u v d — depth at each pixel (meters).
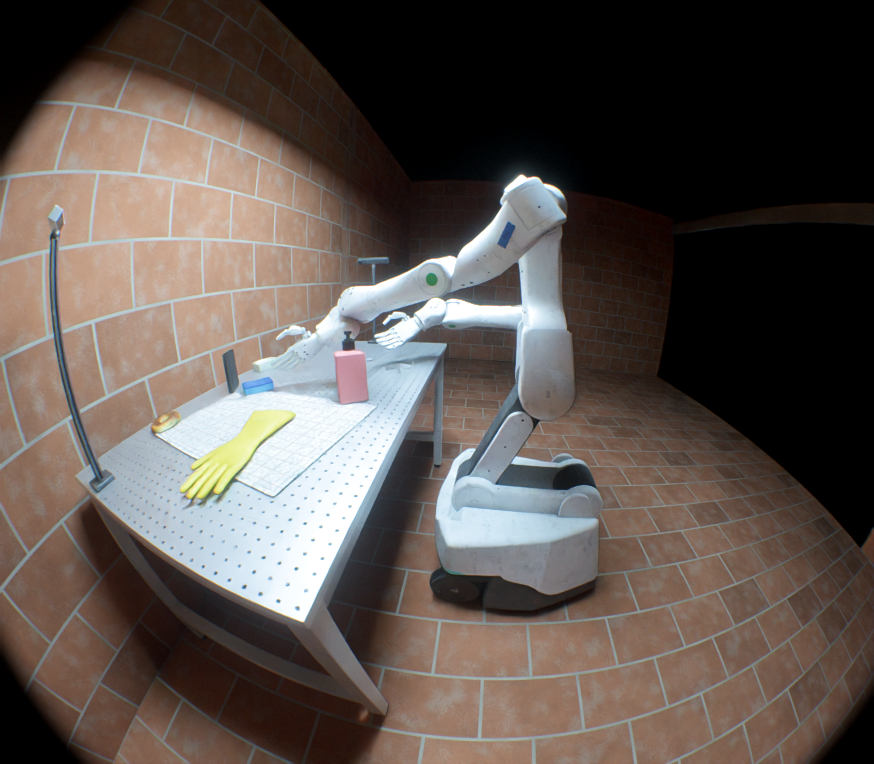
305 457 0.503
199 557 0.261
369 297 0.725
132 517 0.272
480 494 0.903
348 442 0.574
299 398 0.766
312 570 0.290
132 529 0.253
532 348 0.712
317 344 0.820
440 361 1.405
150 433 0.518
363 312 0.762
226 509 0.353
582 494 0.828
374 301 0.722
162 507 0.317
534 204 0.436
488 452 0.881
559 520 0.851
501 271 0.564
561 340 0.692
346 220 1.830
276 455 0.499
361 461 0.513
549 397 0.753
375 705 0.444
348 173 1.674
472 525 0.839
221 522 0.327
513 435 0.847
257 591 0.245
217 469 0.414
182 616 0.486
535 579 0.811
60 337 0.188
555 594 0.852
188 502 0.345
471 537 0.794
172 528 0.287
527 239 0.481
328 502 0.405
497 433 0.857
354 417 0.669
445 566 0.825
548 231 0.487
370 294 0.723
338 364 0.699
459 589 0.889
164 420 0.557
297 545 0.321
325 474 0.468
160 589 0.470
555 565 0.811
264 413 0.614
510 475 1.055
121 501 0.291
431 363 1.150
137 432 0.511
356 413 0.690
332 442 0.559
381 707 0.485
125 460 0.395
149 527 0.271
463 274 0.576
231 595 0.241
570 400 0.746
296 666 0.485
